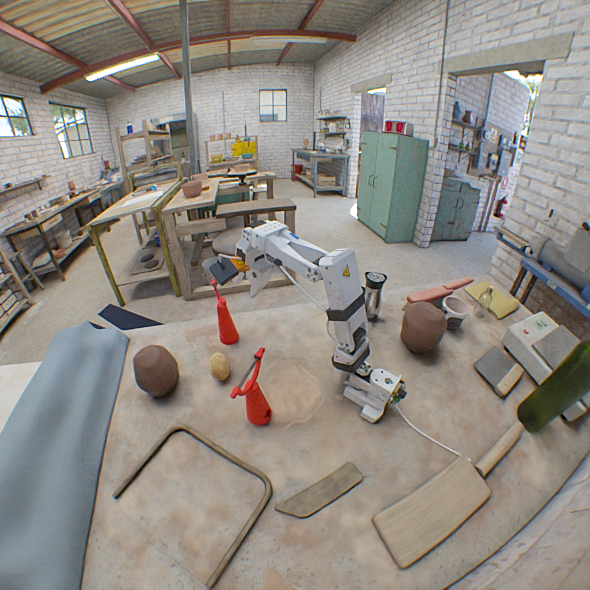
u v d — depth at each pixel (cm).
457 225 286.0
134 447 31.6
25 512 14.3
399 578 17.7
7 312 147.5
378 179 259.7
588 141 70.5
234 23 205.9
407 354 50.4
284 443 35.6
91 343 40.3
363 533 23.5
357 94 318.7
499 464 28.0
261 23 215.9
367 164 273.7
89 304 185.1
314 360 49.7
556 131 86.5
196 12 160.9
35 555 11.8
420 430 36.1
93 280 220.0
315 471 31.8
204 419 38.2
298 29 243.9
